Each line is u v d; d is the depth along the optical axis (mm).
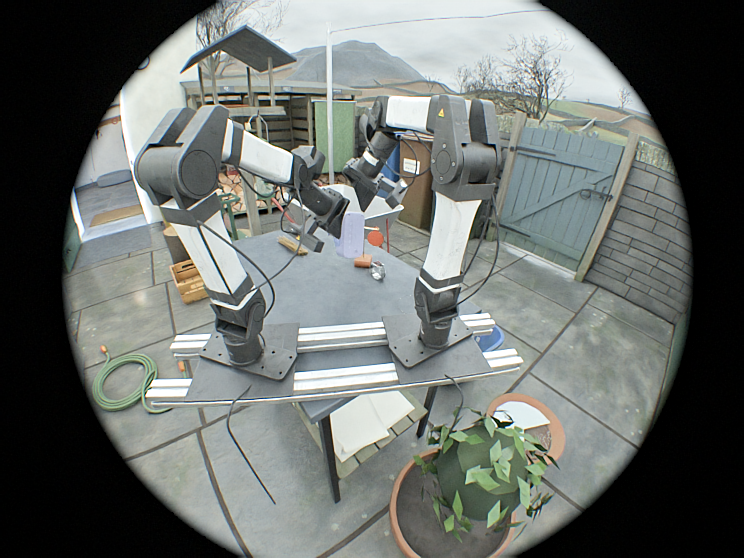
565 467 1050
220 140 326
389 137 589
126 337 1558
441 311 569
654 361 1557
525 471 502
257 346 518
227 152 360
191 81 2691
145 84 2434
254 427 1180
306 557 772
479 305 2042
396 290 846
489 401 1354
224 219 2056
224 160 375
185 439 1089
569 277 2461
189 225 336
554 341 1737
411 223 3312
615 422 1215
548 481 1007
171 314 1782
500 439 550
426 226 3333
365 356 619
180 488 906
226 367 515
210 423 1173
